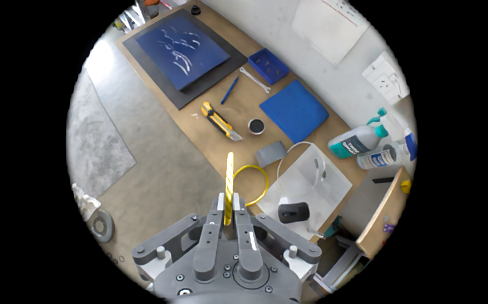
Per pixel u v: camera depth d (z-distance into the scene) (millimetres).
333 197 496
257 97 583
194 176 1348
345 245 1159
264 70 619
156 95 555
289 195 489
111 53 1671
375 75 344
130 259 1103
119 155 1340
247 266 75
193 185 1326
